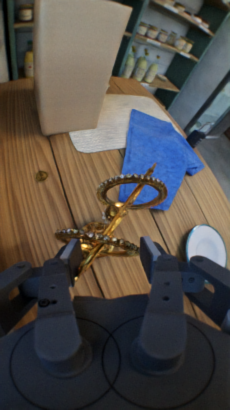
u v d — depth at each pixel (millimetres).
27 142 290
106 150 334
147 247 103
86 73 213
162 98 1633
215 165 2002
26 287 73
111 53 191
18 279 67
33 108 336
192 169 377
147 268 100
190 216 322
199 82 1215
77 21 127
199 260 76
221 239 304
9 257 201
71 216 256
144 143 362
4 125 293
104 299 57
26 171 265
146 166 327
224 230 337
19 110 323
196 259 78
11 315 57
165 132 394
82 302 54
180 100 1513
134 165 322
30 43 607
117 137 356
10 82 366
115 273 236
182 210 322
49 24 118
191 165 363
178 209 320
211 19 696
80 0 100
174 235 292
